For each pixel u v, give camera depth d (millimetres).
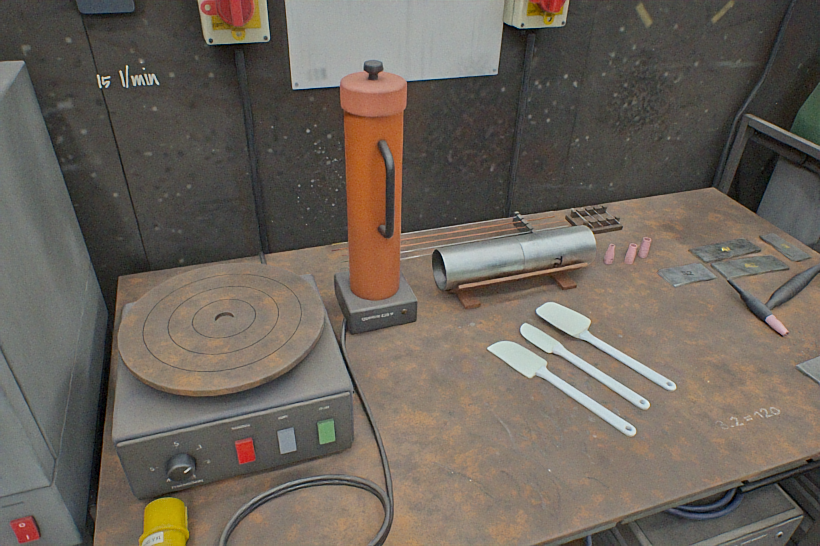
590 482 792
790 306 1122
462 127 1284
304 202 1261
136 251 1200
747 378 962
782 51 1453
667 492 784
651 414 893
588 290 1143
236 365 720
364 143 854
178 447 703
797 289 1134
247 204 1221
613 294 1135
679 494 782
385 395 907
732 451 842
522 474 799
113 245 1178
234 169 1173
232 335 764
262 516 737
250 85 1095
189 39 1020
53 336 836
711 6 1319
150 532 664
